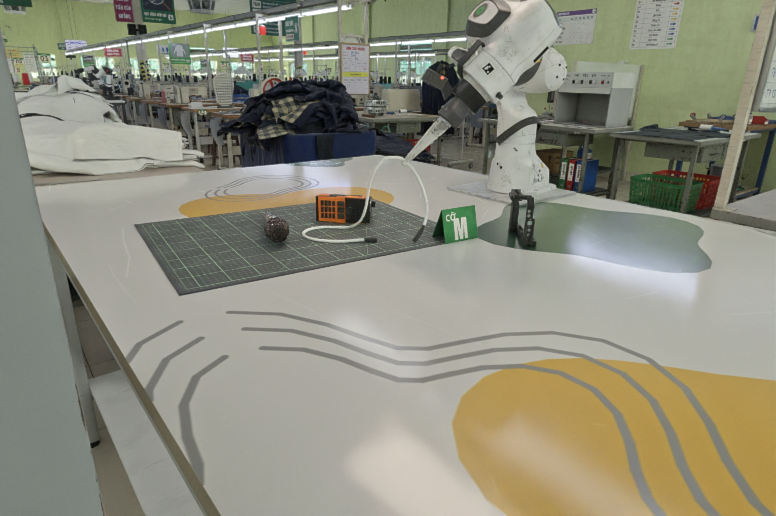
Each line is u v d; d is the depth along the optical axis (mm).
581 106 5344
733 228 1197
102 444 1753
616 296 803
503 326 698
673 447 472
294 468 438
